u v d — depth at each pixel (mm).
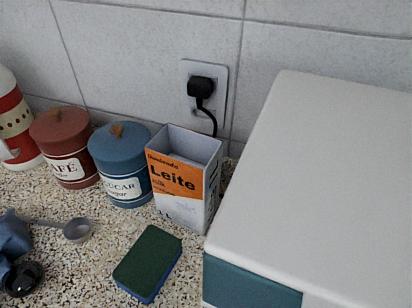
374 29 300
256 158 192
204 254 157
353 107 234
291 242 148
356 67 333
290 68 361
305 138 207
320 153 195
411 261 140
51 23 441
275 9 320
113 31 413
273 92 251
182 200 413
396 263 139
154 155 370
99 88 504
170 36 388
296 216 159
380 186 174
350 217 158
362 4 289
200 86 388
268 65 368
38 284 382
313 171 183
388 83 332
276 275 137
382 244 146
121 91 491
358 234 151
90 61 468
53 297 394
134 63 440
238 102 423
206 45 378
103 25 412
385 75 328
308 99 243
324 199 167
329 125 217
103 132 448
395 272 136
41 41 474
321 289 131
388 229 152
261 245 147
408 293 130
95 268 423
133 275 384
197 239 455
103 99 520
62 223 456
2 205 507
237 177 180
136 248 412
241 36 354
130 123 467
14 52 515
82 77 500
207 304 207
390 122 219
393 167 185
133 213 492
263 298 159
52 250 444
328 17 307
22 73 548
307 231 152
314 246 146
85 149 482
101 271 420
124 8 382
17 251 429
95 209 499
